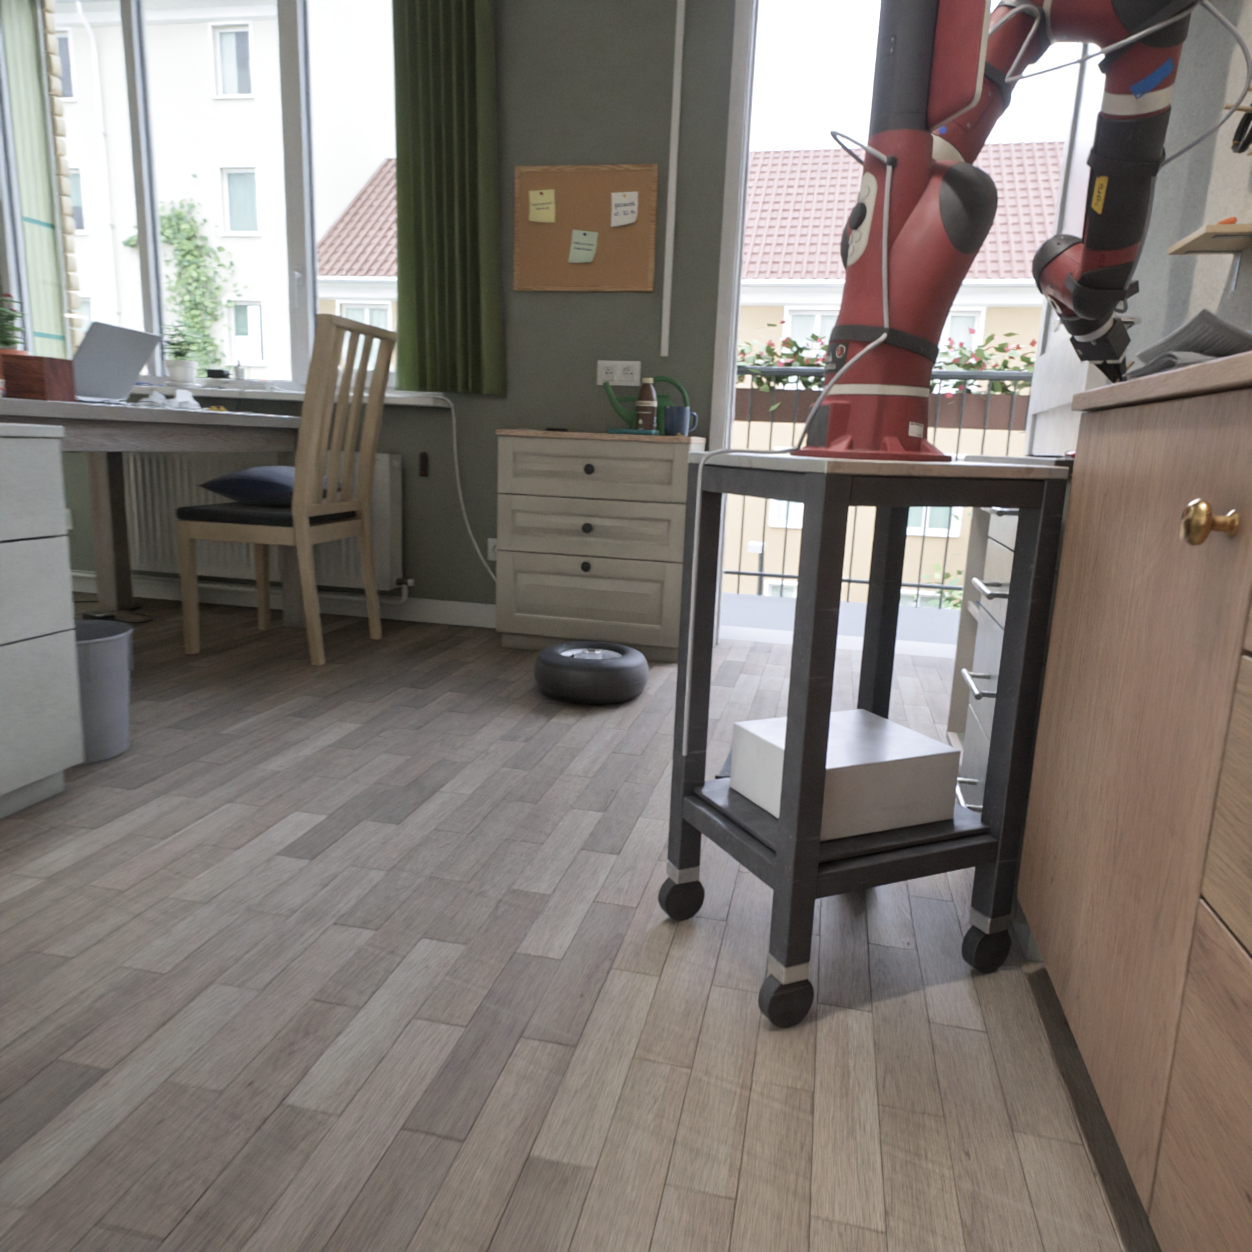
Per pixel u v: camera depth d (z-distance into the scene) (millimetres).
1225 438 713
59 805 1756
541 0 3079
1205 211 2035
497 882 1519
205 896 1440
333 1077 1053
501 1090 1042
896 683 2933
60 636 1730
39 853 1563
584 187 3146
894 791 1238
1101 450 1042
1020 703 1229
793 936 1138
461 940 1342
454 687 2671
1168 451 832
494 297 3220
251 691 2548
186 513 2837
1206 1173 650
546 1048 1115
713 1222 881
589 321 3232
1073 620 1095
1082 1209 919
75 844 1599
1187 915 709
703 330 3153
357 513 3162
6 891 1436
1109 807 909
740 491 1188
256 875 1512
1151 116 1303
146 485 3588
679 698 1361
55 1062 1065
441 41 3030
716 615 3355
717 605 3359
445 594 3539
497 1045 1117
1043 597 1209
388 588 3438
